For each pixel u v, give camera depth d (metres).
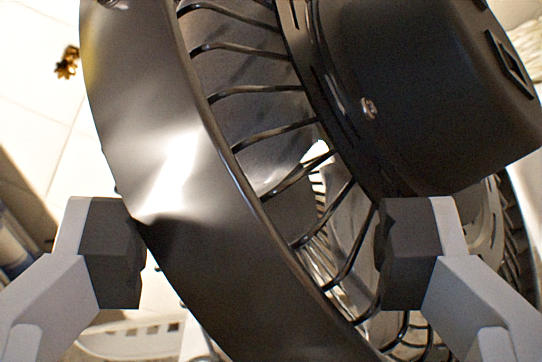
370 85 0.161
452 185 0.168
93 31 0.137
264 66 0.182
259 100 0.175
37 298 0.109
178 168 0.118
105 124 0.129
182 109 0.117
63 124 0.699
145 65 0.123
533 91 0.181
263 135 0.127
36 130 0.707
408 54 0.155
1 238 0.723
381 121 0.160
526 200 0.517
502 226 0.199
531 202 0.519
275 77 0.185
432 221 0.122
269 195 0.124
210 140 0.114
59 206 0.765
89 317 0.126
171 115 0.119
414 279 0.120
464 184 0.170
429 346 0.135
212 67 0.167
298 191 0.226
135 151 0.124
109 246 0.120
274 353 0.121
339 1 0.183
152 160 0.122
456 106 0.151
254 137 0.126
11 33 0.645
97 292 0.126
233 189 0.112
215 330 0.123
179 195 0.119
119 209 0.127
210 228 0.117
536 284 0.210
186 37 0.164
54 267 0.115
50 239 0.797
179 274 0.123
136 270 0.129
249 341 0.121
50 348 0.117
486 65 0.147
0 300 0.108
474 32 0.154
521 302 0.104
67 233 0.122
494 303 0.104
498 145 0.155
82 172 0.732
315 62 0.152
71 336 0.122
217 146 0.113
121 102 0.127
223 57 0.171
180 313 0.853
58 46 0.648
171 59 0.119
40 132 0.708
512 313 0.102
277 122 0.177
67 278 0.116
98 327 0.894
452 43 0.148
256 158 0.169
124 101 0.126
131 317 0.865
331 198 0.152
